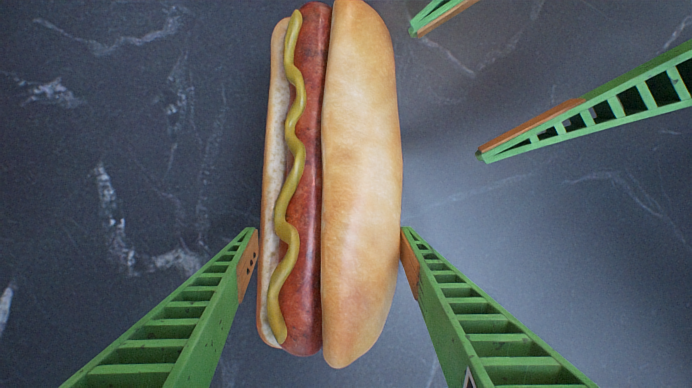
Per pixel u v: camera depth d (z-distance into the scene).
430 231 0.278
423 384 0.271
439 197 0.280
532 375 0.087
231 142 0.269
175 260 0.260
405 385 0.270
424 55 0.286
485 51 0.291
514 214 0.285
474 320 0.102
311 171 0.159
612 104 0.128
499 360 0.087
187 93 0.268
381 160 0.151
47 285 0.252
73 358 0.251
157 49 0.268
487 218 0.283
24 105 0.258
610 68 0.300
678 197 0.298
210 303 0.109
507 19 0.294
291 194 0.157
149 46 0.268
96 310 0.254
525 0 0.297
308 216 0.156
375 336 0.152
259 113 0.272
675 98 0.125
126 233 0.258
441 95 0.285
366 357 0.268
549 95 0.294
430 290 0.120
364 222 0.147
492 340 0.094
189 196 0.264
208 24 0.272
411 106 0.283
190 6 0.272
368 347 0.151
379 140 0.153
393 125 0.161
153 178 0.262
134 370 0.084
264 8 0.277
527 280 0.283
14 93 0.258
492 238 0.282
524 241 0.284
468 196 0.283
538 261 0.284
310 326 0.152
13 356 0.248
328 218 0.146
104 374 0.083
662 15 0.307
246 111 0.271
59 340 0.251
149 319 0.102
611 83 0.134
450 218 0.280
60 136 0.258
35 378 0.248
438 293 0.114
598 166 0.294
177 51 0.269
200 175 0.265
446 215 0.280
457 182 0.282
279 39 0.175
